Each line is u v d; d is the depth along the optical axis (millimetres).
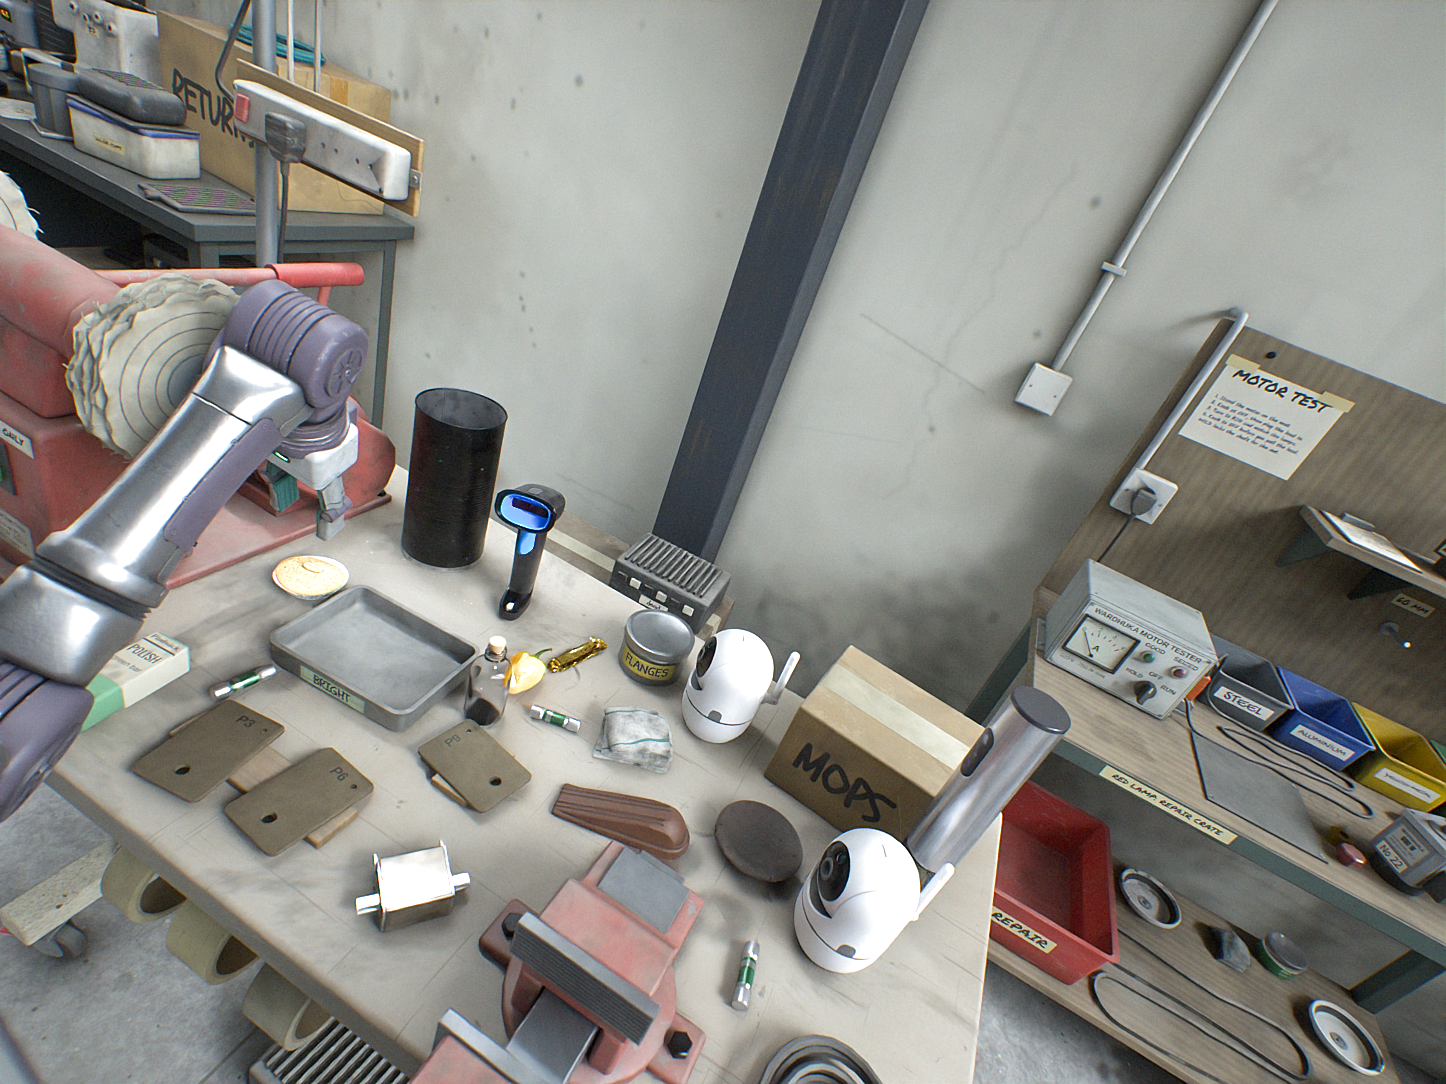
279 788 589
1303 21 1148
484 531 905
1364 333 1259
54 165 1582
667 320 1790
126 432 528
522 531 803
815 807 760
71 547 429
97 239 2246
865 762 709
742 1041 555
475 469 827
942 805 622
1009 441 1567
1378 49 1126
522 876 607
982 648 1773
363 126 803
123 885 609
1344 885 1046
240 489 868
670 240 1710
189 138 1648
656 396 1883
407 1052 486
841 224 1520
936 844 630
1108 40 1253
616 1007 432
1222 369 1297
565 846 642
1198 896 1784
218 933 590
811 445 1758
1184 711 1298
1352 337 1268
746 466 1798
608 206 1742
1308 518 1284
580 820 660
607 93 1642
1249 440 1320
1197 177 1273
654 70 1581
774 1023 573
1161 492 1385
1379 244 1209
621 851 560
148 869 610
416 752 673
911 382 1605
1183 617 1283
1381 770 1275
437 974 526
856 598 1864
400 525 943
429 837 609
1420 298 1213
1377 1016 1711
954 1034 613
